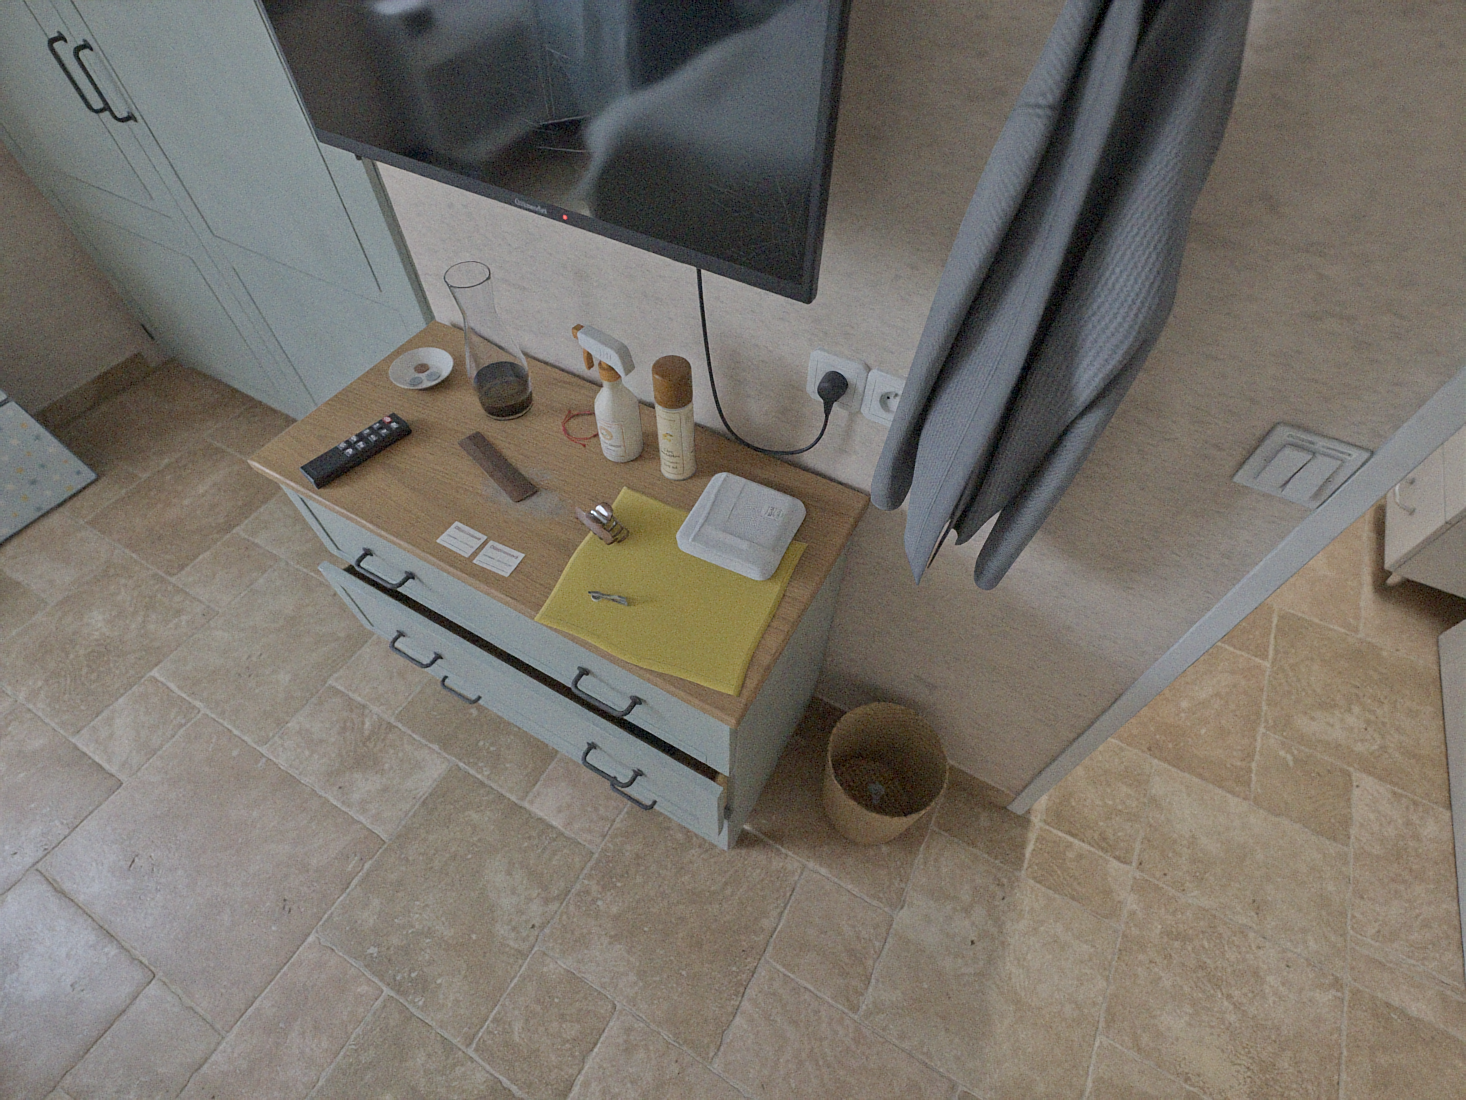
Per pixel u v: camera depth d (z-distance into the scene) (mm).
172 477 2211
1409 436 677
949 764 1608
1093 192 552
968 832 1597
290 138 1277
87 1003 1394
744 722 1008
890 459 880
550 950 1453
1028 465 787
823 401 990
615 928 1478
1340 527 773
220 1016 1383
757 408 1113
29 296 2144
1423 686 1817
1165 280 538
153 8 1214
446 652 1313
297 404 2172
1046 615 1117
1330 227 603
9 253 2066
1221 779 1672
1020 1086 1326
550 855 1562
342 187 1308
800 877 1540
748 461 1142
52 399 2298
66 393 2317
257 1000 1400
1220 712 1771
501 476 1114
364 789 1645
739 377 1084
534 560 1024
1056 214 547
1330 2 513
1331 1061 1352
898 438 835
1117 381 628
